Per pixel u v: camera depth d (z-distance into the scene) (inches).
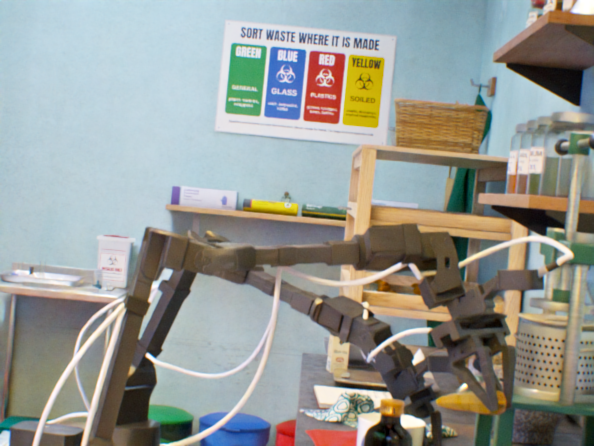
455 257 63.63
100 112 188.44
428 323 170.95
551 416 88.14
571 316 73.00
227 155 188.31
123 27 187.99
